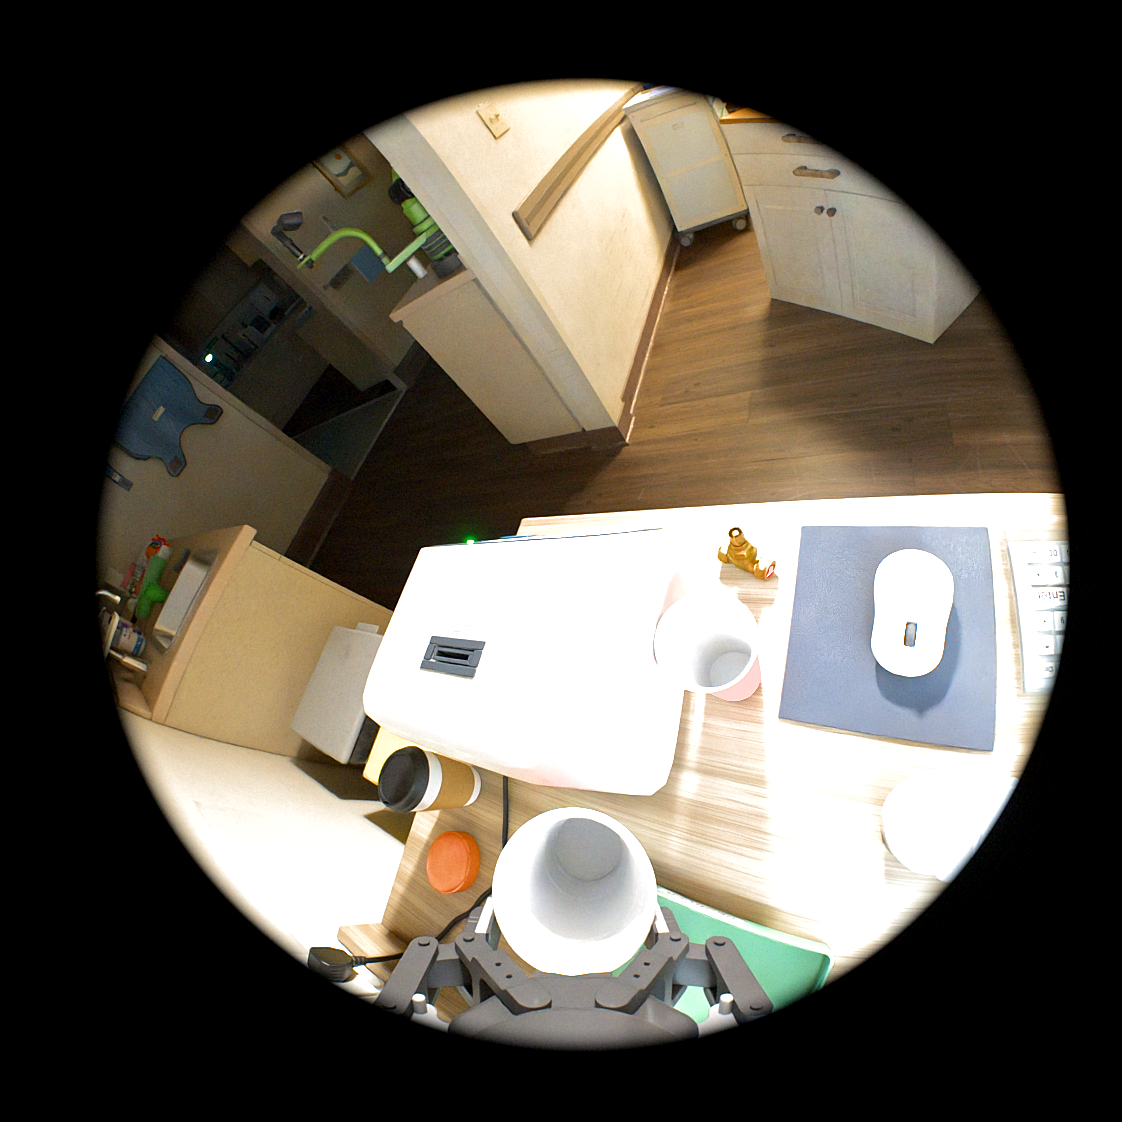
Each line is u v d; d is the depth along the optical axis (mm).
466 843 430
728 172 1909
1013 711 270
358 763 966
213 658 1004
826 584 392
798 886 294
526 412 1792
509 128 1156
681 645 364
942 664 313
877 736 317
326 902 475
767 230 1491
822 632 374
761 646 399
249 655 1082
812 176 1099
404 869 470
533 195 1257
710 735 384
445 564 362
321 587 1259
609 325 1710
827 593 388
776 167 1210
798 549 425
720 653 410
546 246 1348
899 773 297
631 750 302
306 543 2793
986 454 1032
